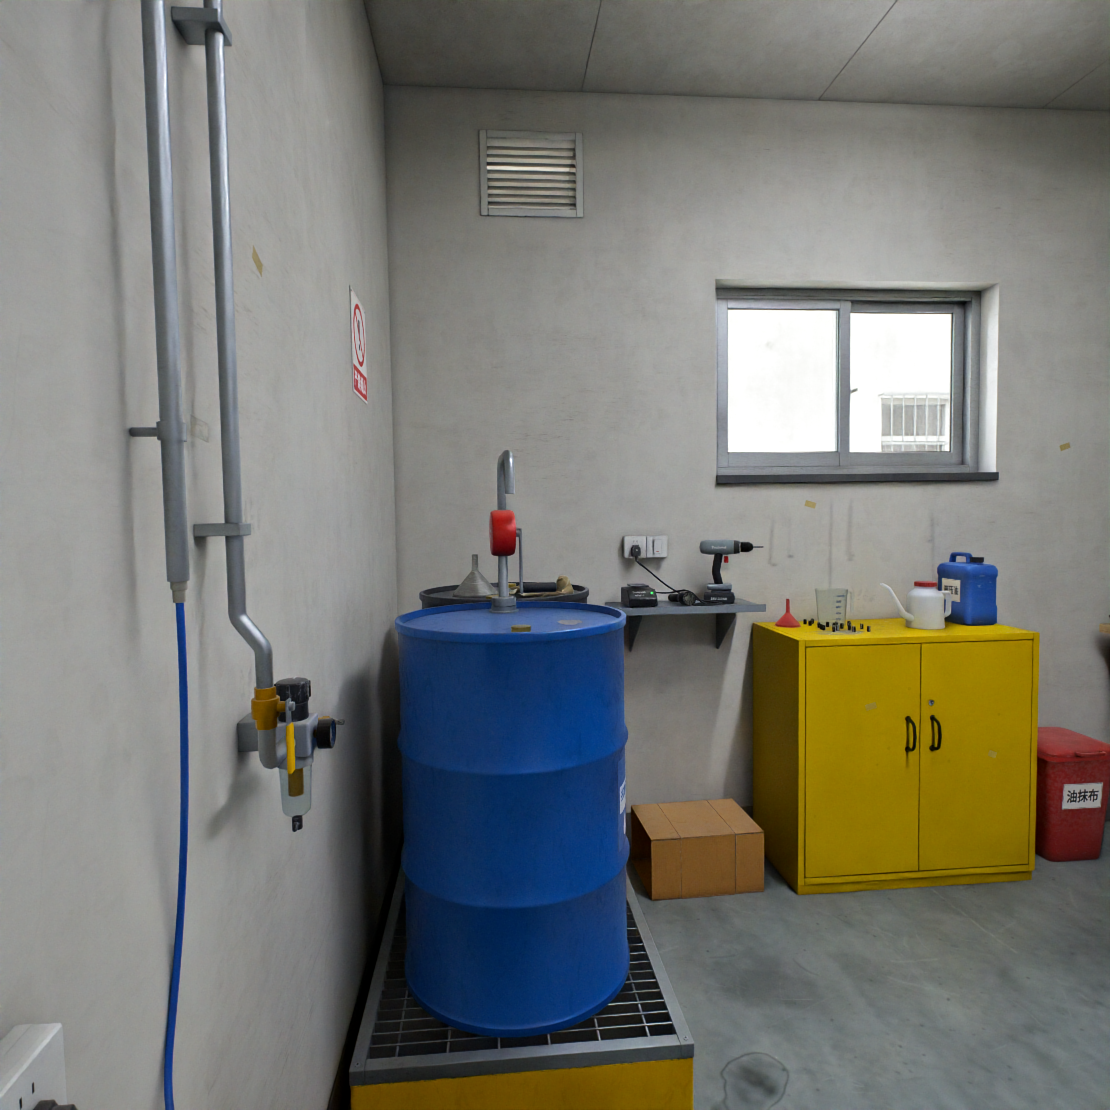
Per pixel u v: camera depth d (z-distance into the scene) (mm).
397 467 2673
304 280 1378
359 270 2004
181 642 700
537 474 2721
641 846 2731
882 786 2459
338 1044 1535
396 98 2603
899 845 2476
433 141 2622
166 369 678
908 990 1961
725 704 2835
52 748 555
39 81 557
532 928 1484
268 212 1152
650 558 2777
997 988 1963
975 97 2735
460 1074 1423
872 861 2471
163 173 671
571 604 1946
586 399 2722
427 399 2669
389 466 2547
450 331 2664
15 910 509
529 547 2733
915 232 2802
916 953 2125
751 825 2523
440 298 2654
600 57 2462
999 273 2841
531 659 1455
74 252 600
